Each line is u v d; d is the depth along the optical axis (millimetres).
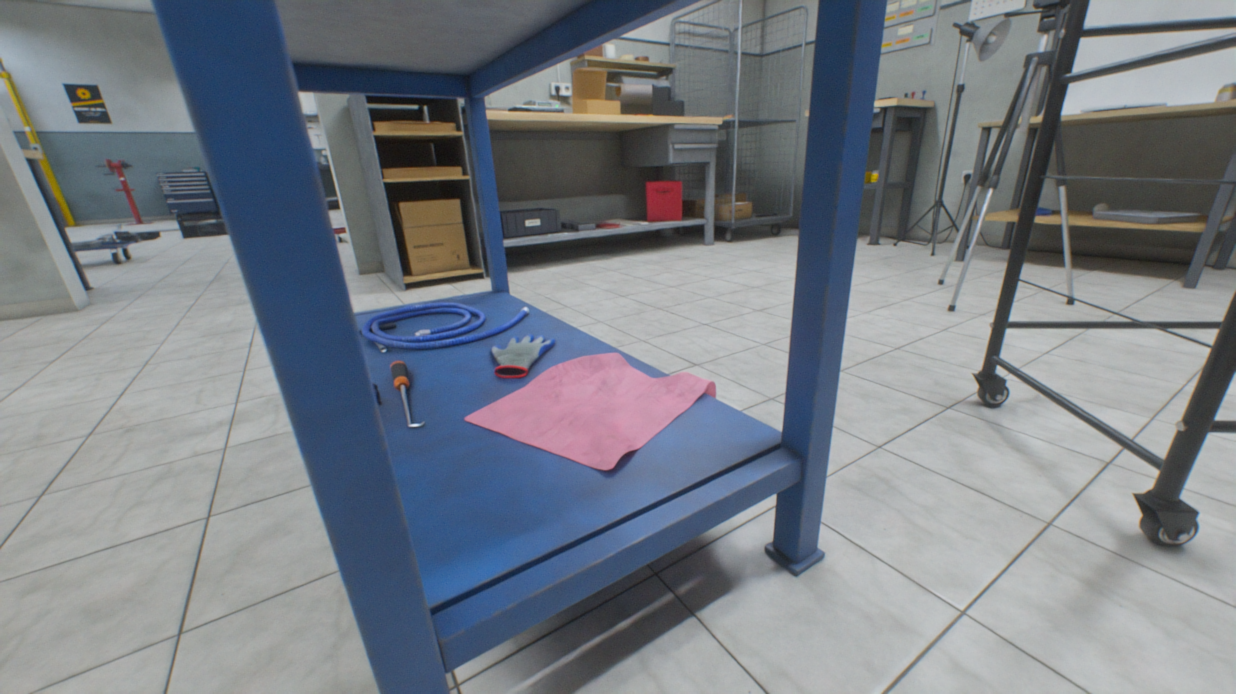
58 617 706
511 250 3670
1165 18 2420
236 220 263
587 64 3505
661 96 3410
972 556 751
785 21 4192
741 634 641
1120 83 2595
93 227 8069
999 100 3089
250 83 251
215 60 242
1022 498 874
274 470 1047
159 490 993
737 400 1279
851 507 868
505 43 1111
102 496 981
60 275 2432
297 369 299
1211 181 671
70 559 818
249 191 263
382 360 1086
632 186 4098
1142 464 955
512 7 873
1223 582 690
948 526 814
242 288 2891
